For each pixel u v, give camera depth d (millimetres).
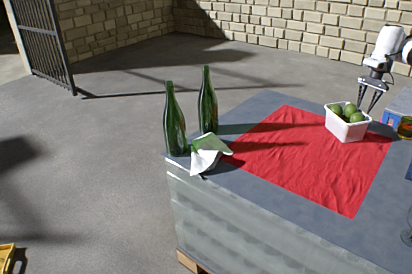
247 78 3816
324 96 3283
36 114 3274
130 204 2008
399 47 1036
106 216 1919
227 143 1230
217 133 1299
